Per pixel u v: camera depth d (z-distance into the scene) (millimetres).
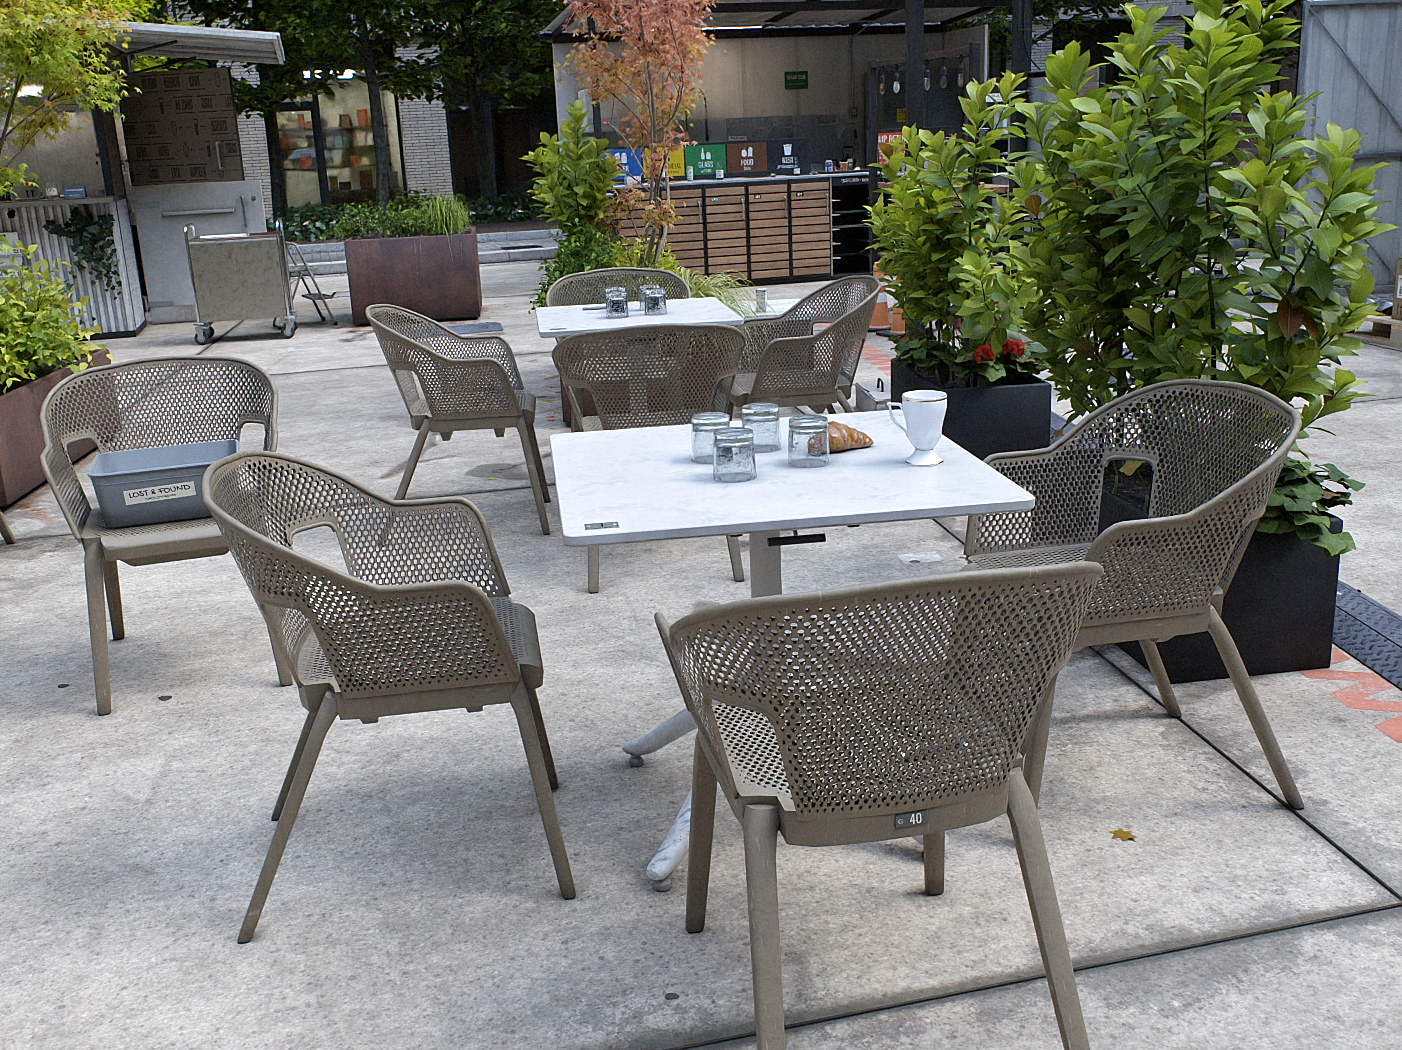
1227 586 2626
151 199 11190
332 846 2723
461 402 4935
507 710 3337
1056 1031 2072
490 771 3017
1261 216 2841
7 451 5488
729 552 4226
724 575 4278
